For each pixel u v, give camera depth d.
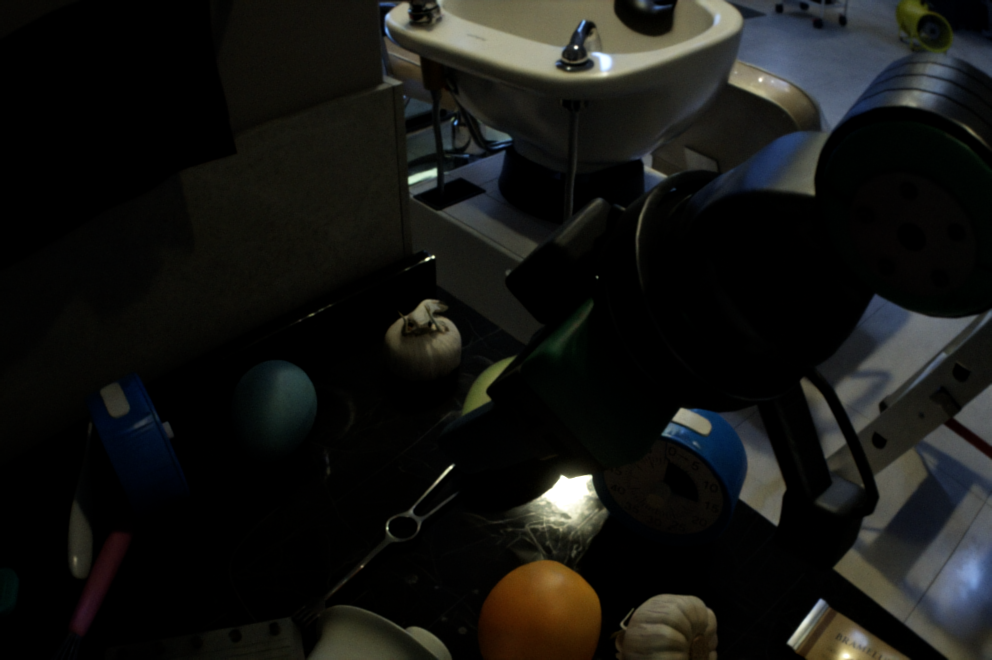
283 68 0.496
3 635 0.434
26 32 0.310
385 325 0.646
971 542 1.608
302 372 0.533
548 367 0.183
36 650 0.429
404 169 0.613
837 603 0.461
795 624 0.451
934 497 1.704
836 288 0.139
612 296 0.175
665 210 0.176
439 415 0.573
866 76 3.895
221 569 0.477
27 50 0.314
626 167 1.434
